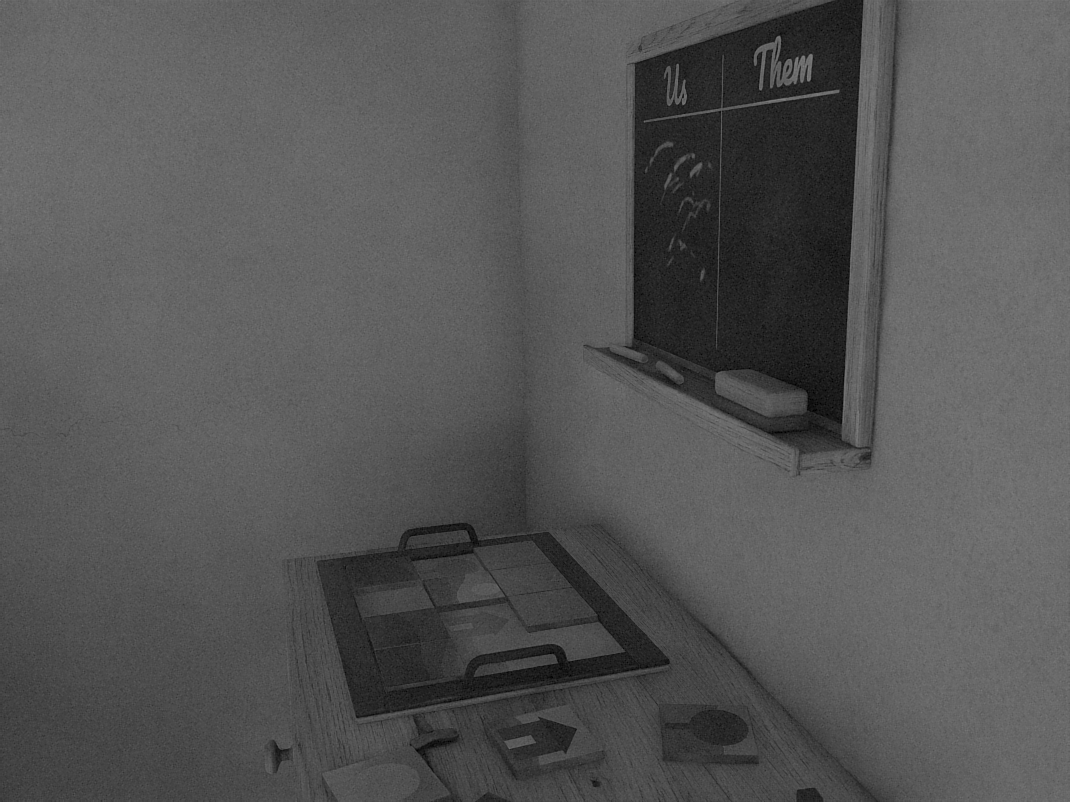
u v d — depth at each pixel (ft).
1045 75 1.854
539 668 3.193
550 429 5.403
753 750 2.737
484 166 5.569
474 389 5.821
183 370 5.360
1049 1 1.833
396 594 3.826
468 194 5.577
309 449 5.633
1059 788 1.948
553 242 5.072
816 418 2.721
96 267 5.139
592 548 4.325
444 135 5.475
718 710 2.944
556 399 5.243
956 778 2.252
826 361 2.572
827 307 2.549
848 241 2.436
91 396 5.260
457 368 5.767
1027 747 2.025
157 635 5.615
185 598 5.614
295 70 5.201
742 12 2.842
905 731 2.427
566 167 4.761
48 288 5.099
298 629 3.588
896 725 2.462
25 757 5.553
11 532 5.292
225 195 5.235
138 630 5.580
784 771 2.690
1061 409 1.871
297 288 5.431
